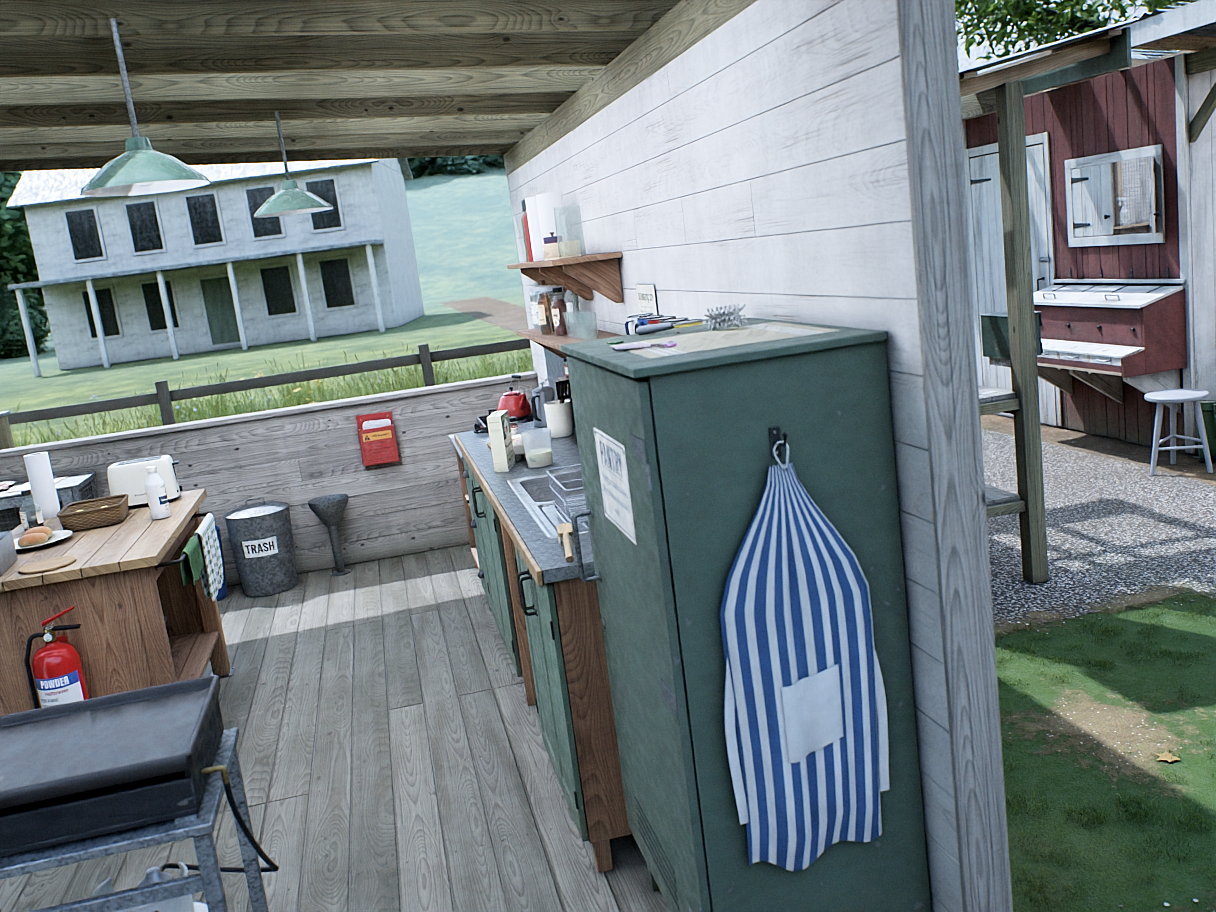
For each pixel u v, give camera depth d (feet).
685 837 7.422
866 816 7.304
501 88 14.602
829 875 7.439
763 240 8.788
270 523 20.439
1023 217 15.147
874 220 6.874
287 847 11.279
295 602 19.979
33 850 6.747
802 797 7.117
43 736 7.534
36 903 10.848
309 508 21.803
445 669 15.687
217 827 11.901
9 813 7.116
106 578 12.543
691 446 6.761
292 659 16.965
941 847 7.397
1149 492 20.013
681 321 9.874
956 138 6.342
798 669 7.004
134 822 6.773
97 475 20.875
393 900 10.080
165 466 15.565
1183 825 9.626
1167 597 14.961
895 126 6.427
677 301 11.480
